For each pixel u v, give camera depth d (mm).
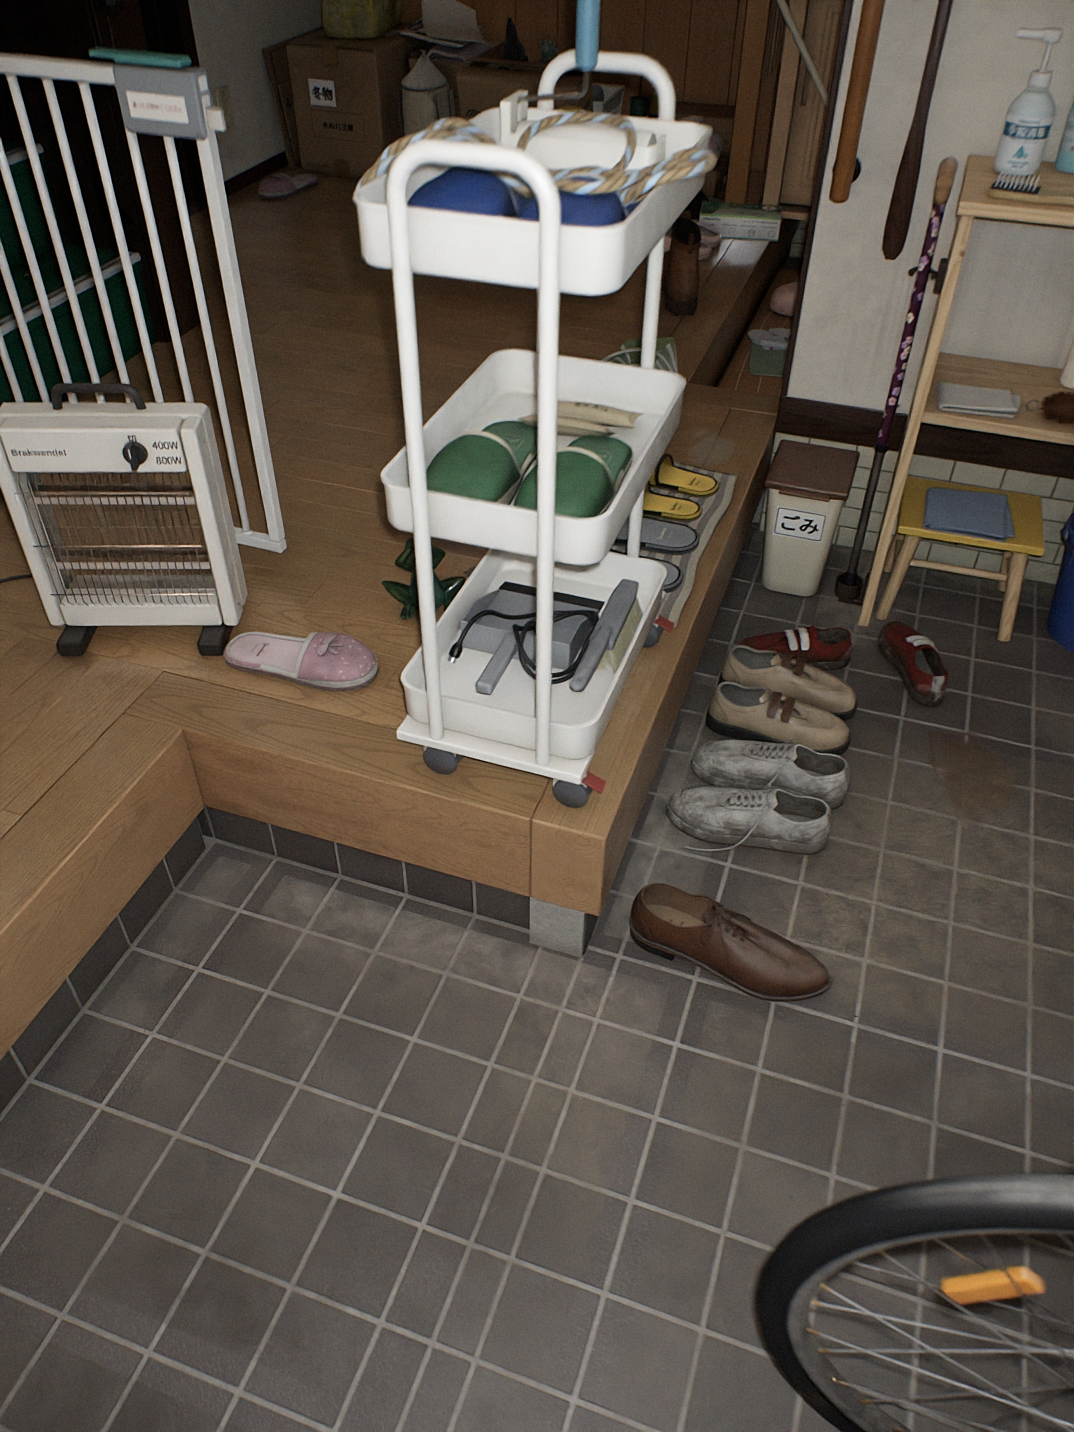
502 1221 1316
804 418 2288
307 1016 1530
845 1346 1213
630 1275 1270
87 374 2429
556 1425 1155
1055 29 1664
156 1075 1460
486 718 1411
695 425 2308
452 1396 1175
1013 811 1833
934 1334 1223
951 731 1985
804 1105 1431
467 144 945
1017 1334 1225
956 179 1924
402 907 1676
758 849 1768
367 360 2552
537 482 1140
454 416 1403
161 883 1656
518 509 1183
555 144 1234
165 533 1649
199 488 1549
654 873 1729
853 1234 829
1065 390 1982
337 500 2069
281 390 2428
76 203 1562
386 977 1579
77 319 1696
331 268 3012
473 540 1234
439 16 3636
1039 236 1936
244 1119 1413
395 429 2289
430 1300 1248
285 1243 1295
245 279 2946
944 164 1765
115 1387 1180
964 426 1906
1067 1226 724
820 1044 1499
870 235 2028
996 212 1672
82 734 1570
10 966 1334
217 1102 1431
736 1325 1229
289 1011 1536
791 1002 1550
